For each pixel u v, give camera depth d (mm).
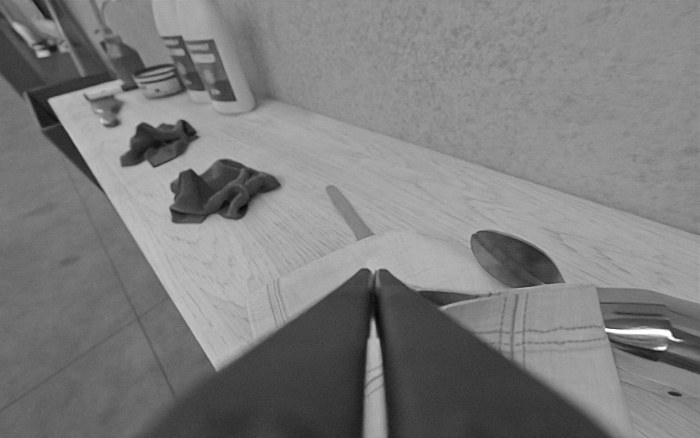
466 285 173
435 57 302
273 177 330
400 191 309
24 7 2769
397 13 303
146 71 678
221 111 533
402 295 69
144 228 306
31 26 2841
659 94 204
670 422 145
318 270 207
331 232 273
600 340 113
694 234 230
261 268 248
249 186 316
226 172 334
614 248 227
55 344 1207
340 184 330
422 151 367
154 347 1153
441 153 360
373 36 339
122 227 1762
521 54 248
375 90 384
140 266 1498
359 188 321
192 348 1134
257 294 200
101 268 1516
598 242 233
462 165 334
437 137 358
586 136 249
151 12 776
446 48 289
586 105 236
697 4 172
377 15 321
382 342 58
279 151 406
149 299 1333
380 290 79
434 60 304
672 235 231
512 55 253
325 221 285
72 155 1022
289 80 509
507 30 245
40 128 947
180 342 1158
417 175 329
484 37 260
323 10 369
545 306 110
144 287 1390
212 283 241
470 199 288
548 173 289
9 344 1230
